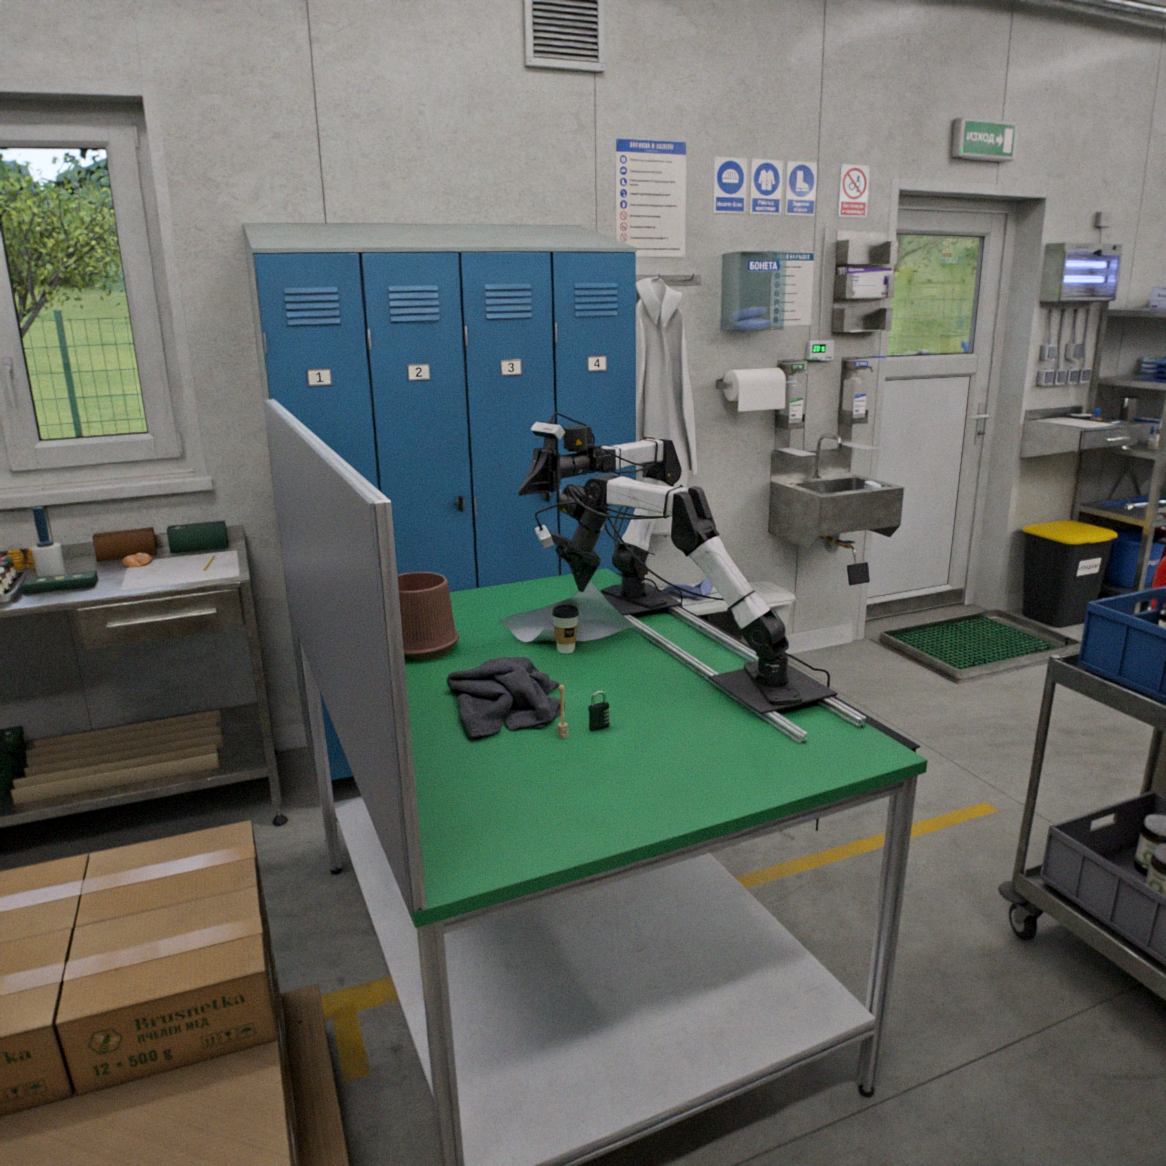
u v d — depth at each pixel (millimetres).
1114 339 4483
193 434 2960
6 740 2833
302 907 2490
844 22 3439
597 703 1745
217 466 3020
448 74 2951
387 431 2712
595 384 2930
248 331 2939
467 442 2818
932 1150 1728
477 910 1285
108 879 1647
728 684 1876
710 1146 1754
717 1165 1713
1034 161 3979
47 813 2600
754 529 3946
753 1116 1818
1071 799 2942
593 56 3107
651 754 1647
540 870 1316
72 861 1704
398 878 1269
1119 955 1964
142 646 3088
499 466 2882
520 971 1929
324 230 2788
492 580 2984
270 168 2828
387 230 2862
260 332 2558
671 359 3519
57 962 1434
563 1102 1603
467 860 1343
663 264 3435
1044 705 2093
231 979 1400
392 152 2954
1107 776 3076
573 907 2133
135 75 2616
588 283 2824
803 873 2602
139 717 3151
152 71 2630
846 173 3624
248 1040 1445
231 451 3024
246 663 3246
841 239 3701
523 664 1904
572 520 3036
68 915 1549
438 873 1313
